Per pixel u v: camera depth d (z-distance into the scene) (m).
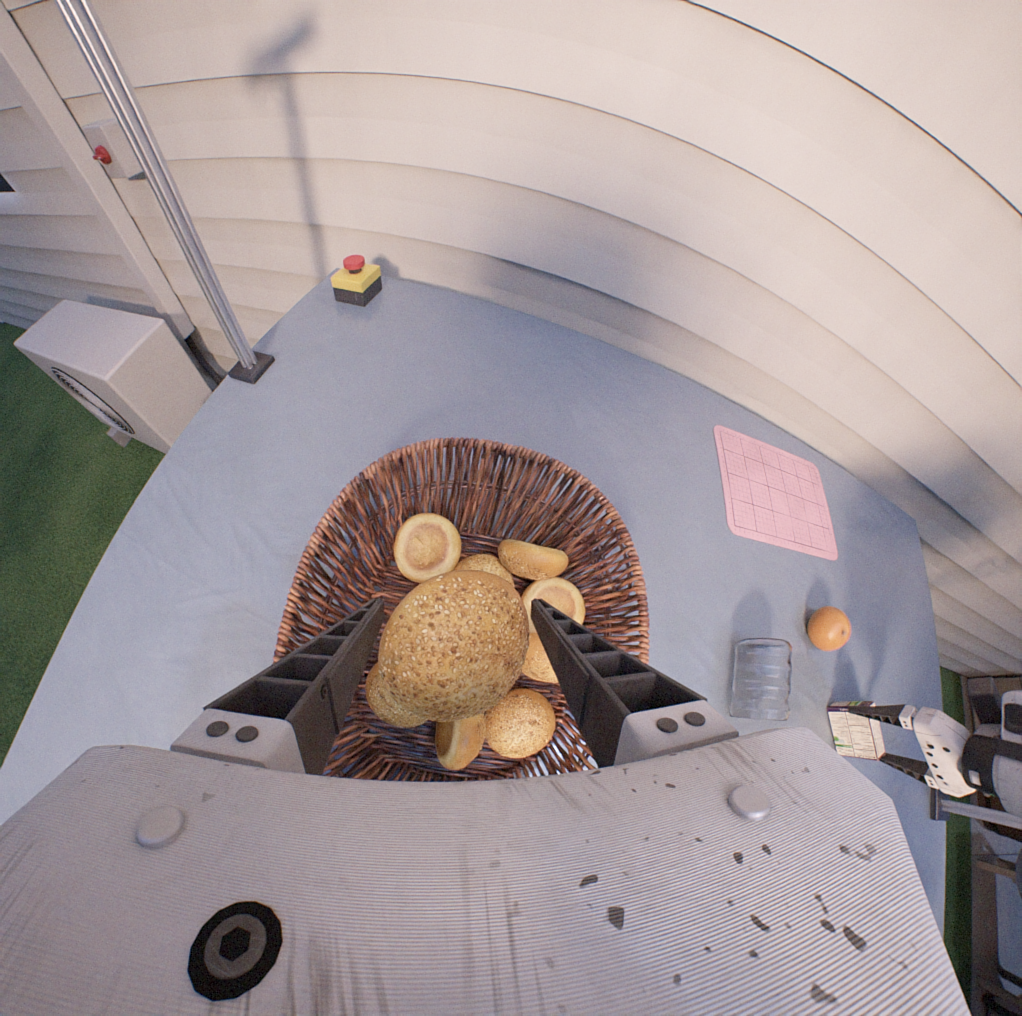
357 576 0.401
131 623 0.325
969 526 0.613
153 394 0.882
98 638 0.306
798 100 0.233
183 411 1.038
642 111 0.313
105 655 0.301
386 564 0.408
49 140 0.369
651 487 0.509
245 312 0.916
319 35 0.285
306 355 0.521
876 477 0.668
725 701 0.397
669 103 0.294
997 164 0.173
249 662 0.341
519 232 0.548
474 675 0.133
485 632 0.136
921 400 0.458
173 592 0.352
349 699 0.093
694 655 0.418
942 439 0.493
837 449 0.668
